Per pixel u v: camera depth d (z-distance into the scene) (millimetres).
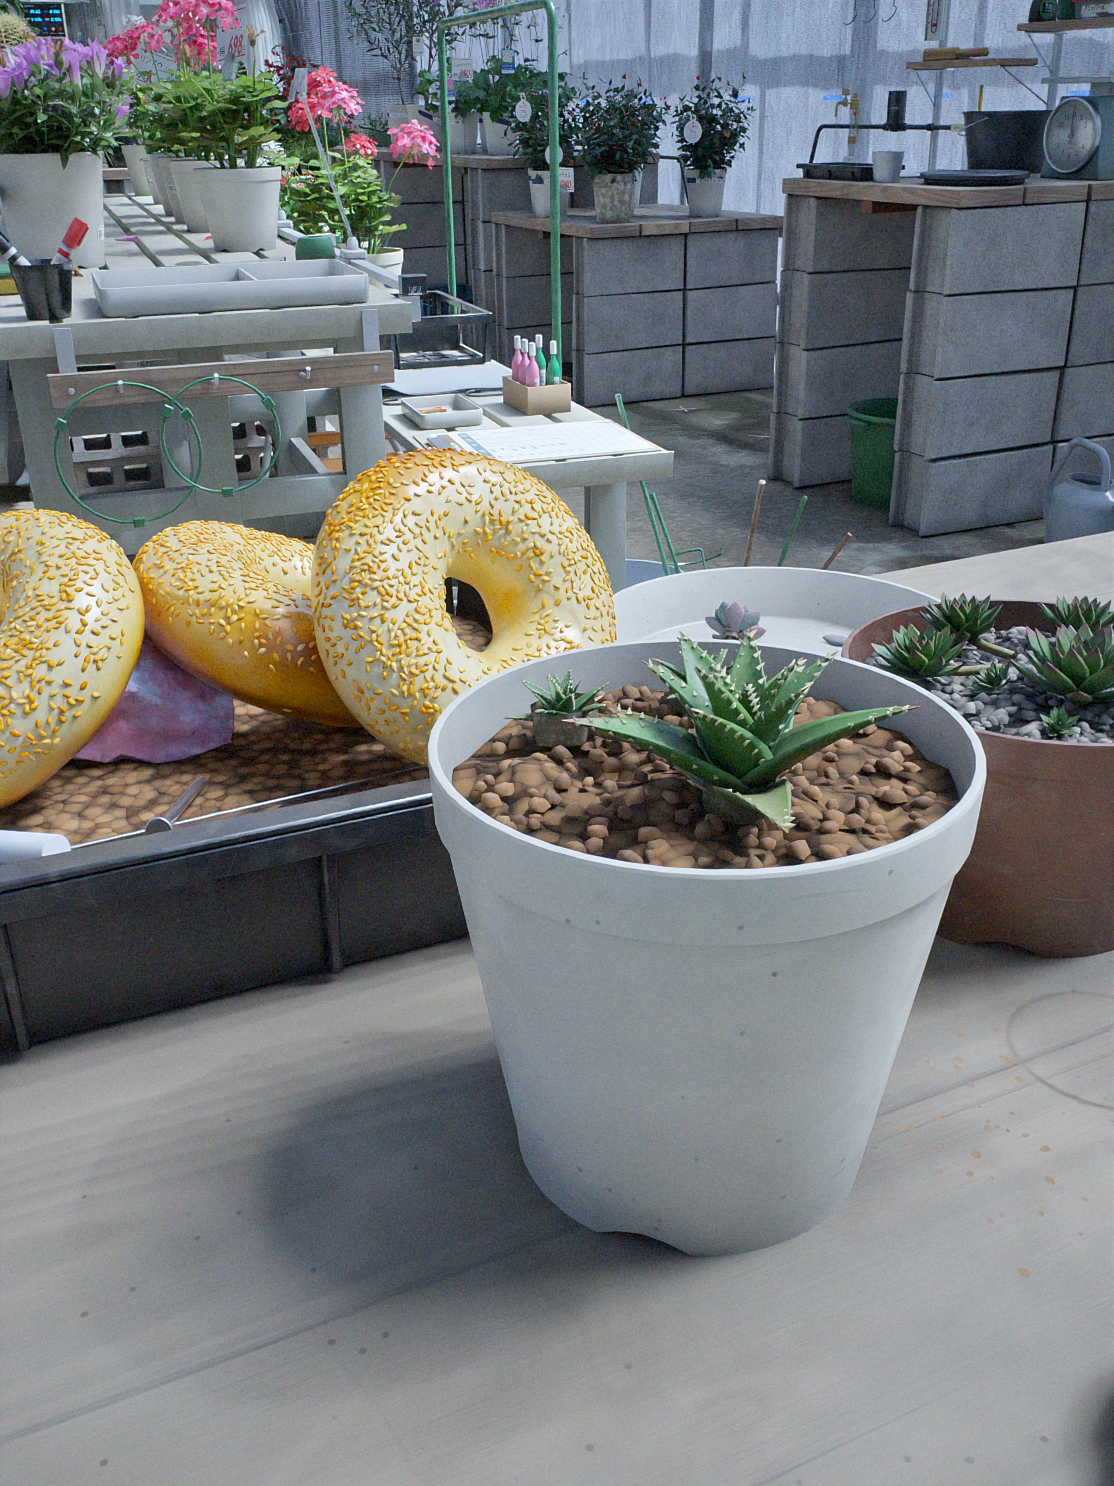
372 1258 306
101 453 3815
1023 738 369
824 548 3305
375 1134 343
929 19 4146
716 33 5472
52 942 364
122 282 1845
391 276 1885
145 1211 321
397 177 6274
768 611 674
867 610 656
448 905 414
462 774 310
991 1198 320
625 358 4844
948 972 403
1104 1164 330
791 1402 271
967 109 4338
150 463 3876
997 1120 345
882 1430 265
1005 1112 348
